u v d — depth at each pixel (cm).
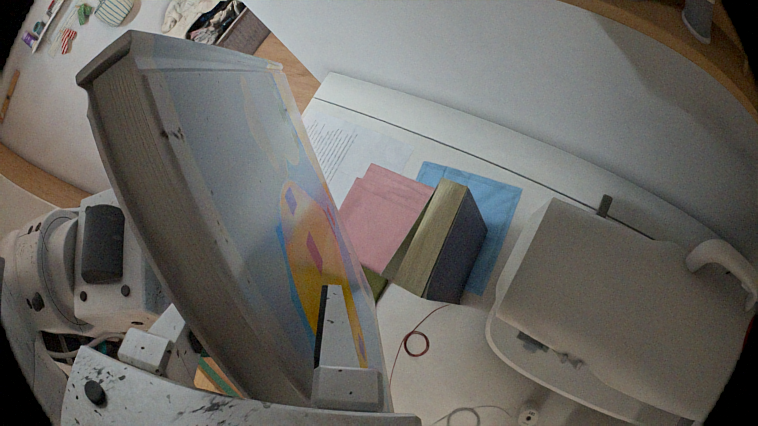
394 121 60.5
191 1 174.0
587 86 31.7
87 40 133.5
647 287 16.6
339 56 60.2
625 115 31.2
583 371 31.1
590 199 44.5
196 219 7.0
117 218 16.0
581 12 23.1
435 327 47.8
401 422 5.8
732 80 9.5
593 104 33.7
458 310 47.4
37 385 9.2
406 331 49.2
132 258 15.5
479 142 53.6
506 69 38.4
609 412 27.8
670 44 12.8
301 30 56.6
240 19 183.3
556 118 41.5
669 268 16.2
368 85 65.1
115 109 6.2
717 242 12.7
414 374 46.7
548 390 38.9
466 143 54.4
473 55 39.5
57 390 12.3
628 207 41.7
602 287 18.0
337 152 62.9
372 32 46.5
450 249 34.9
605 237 19.0
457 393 43.6
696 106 20.9
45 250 14.2
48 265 14.0
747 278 9.9
